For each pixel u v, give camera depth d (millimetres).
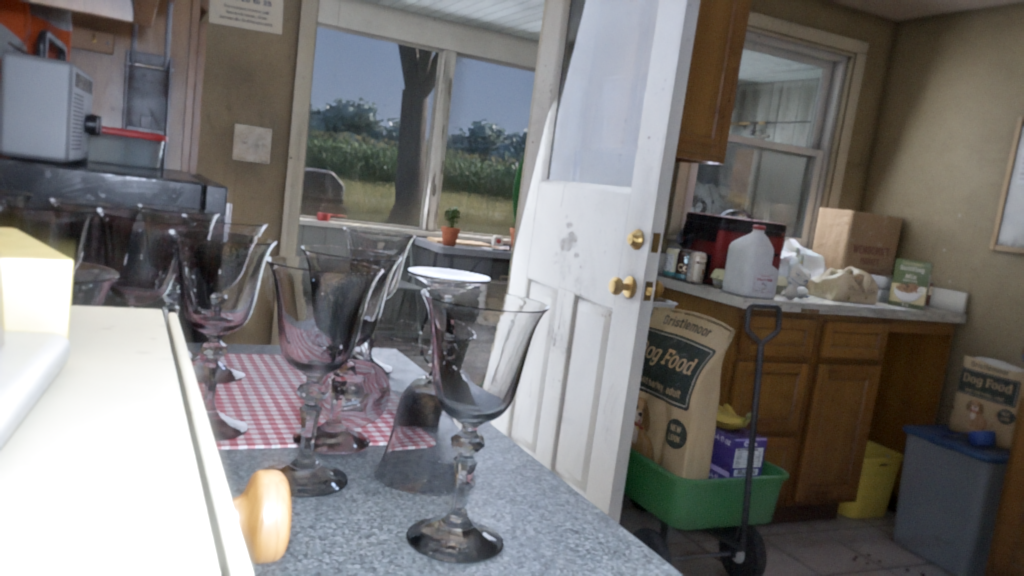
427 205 5767
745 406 2910
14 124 1052
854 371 3108
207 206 1145
